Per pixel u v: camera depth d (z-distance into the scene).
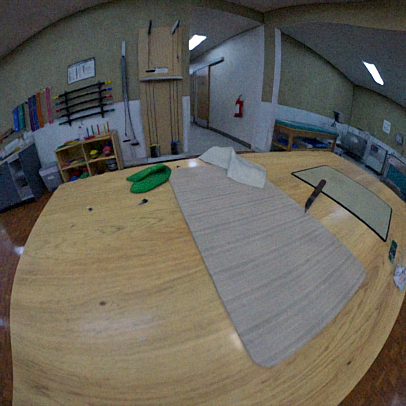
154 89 1.903
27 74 0.794
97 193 0.389
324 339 0.118
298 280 0.195
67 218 0.302
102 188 0.410
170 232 0.283
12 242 0.977
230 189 0.397
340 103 3.133
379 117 2.420
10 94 0.751
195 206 0.339
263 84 2.337
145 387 0.088
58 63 1.070
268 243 0.256
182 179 0.438
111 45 1.302
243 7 1.286
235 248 0.250
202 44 3.140
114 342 0.129
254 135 3.031
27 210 1.465
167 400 0.077
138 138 2.272
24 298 0.127
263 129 2.723
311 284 0.186
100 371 0.091
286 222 0.298
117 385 0.081
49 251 0.221
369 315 0.114
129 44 1.396
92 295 0.174
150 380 0.097
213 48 3.353
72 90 1.464
